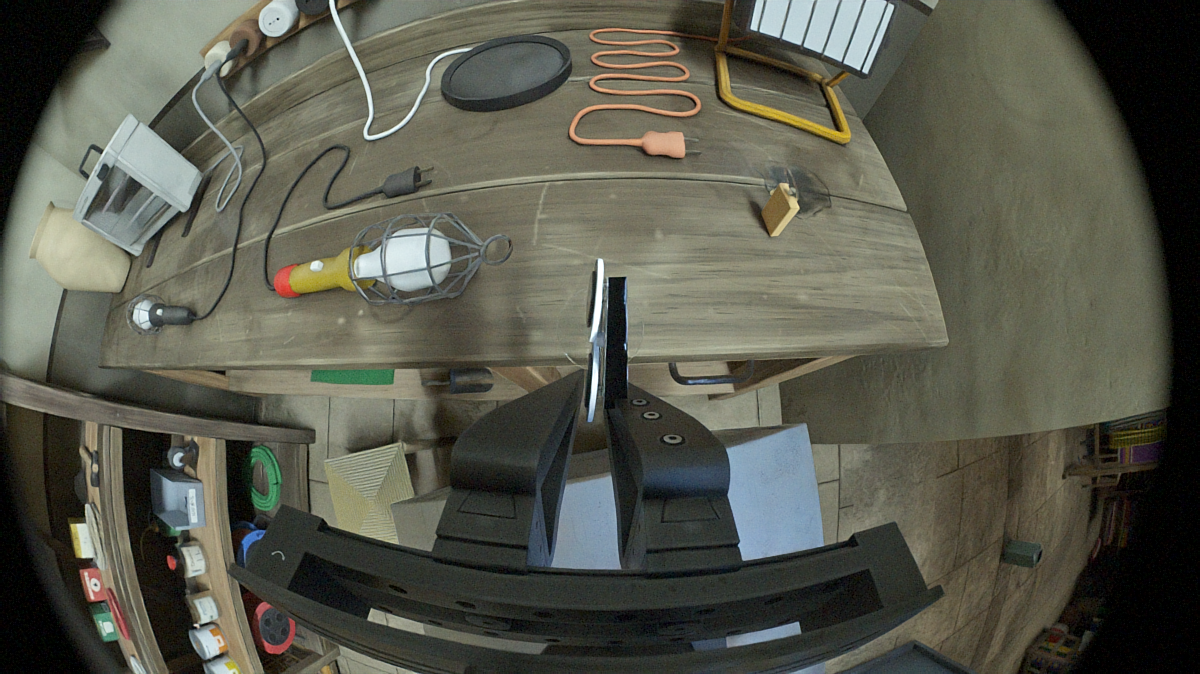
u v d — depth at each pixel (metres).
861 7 0.169
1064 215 0.118
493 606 0.052
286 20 0.238
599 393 0.116
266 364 0.305
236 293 0.331
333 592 0.057
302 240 0.337
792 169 0.323
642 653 0.244
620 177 0.330
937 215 0.381
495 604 0.052
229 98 0.261
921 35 0.242
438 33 0.382
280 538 0.053
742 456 0.337
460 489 0.071
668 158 0.329
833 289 0.287
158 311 0.290
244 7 0.187
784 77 0.369
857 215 0.306
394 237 0.233
